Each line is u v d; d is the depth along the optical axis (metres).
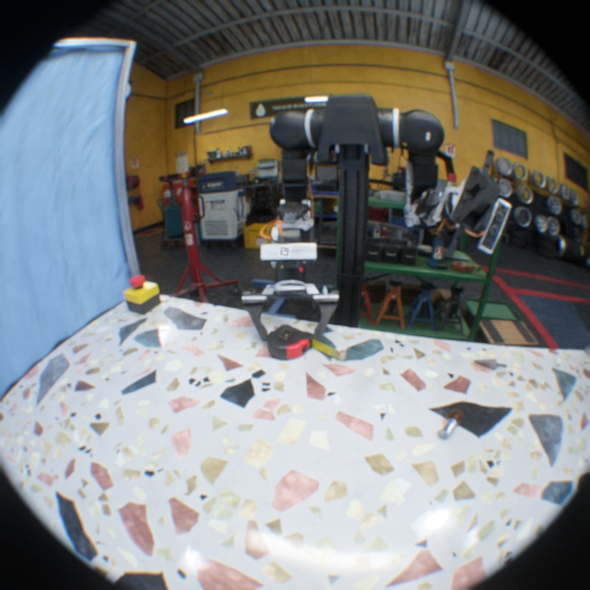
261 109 5.023
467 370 0.358
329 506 0.195
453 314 1.551
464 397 0.308
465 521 0.136
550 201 3.654
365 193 0.549
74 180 0.401
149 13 1.727
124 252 0.611
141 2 1.169
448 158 2.507
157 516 0.161
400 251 1.477
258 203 1.434
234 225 3.661
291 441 0.276
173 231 3.974
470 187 0.266
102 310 0.555
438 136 0.404
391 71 3.906
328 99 0.450
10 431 0.141
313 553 0.143
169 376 0.372
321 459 0.251
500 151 3.942
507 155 3.908
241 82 4.768
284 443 0.273
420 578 0.082
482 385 0.321
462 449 0.230
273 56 4.295
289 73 4.467
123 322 0.516
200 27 2.972
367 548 0.142
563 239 3.396
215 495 0.203
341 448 0.264
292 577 0.115
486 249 0.321
